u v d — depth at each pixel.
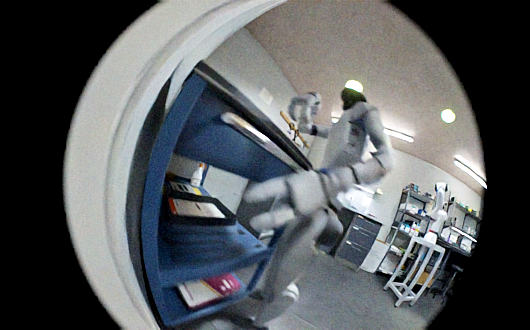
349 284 0.913
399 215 1.401
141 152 0.164
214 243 0.392
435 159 0.913
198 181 0.914
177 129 0.129
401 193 1.452
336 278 1.013
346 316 0.468
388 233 1.434
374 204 1.730
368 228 1.296
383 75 0.659
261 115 0.226
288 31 0.667
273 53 1.046
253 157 0.282
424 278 0.496
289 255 0.318
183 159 0.910
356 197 1.950
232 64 0.866
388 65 0.510
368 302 0.595
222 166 0.228
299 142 2.266
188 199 0.596
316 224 0.312
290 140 0.326
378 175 0.245
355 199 1.954
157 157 0.118
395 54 0.347
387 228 1.486
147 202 0.118
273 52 1.029
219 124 0.154
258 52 0.975
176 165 0.873
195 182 0.898
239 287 0.480
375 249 1.297
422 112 0.619
